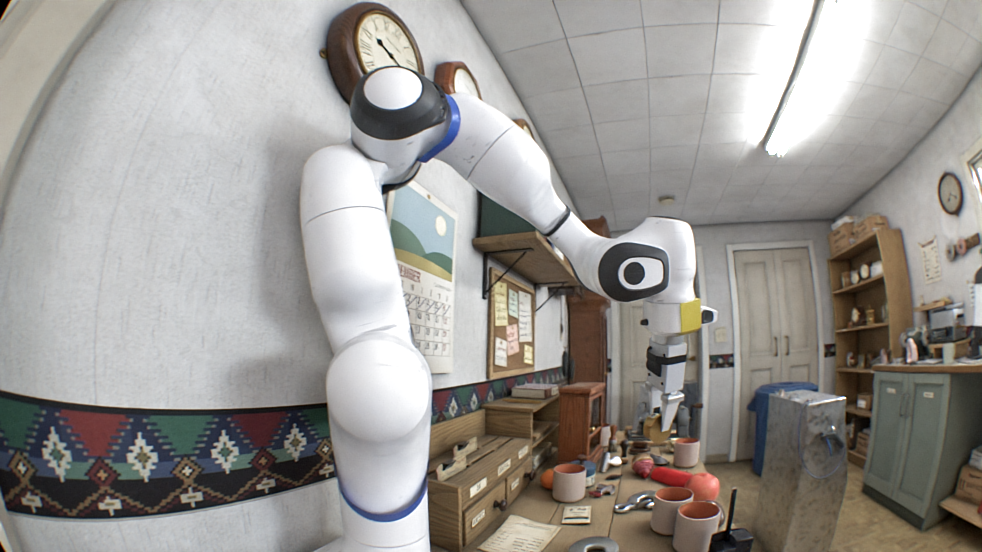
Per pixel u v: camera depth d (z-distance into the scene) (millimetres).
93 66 117
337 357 278
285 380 401
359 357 274
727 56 1037
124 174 195
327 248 343
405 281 670
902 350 1168
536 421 1149
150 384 221
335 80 483
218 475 274
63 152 113
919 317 1148
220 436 292
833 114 1130
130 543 127
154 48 189
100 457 138
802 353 2368
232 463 298
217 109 299
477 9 983
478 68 1073
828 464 906
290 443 389
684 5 852
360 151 407
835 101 1036
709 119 1478
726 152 1745
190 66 246
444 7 847
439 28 822
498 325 1083
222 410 303
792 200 2197
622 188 2379
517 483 739
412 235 701
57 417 99
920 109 709
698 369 2843
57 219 120
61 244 127
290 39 387
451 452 727
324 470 435
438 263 790
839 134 1258
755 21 812
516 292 1265
